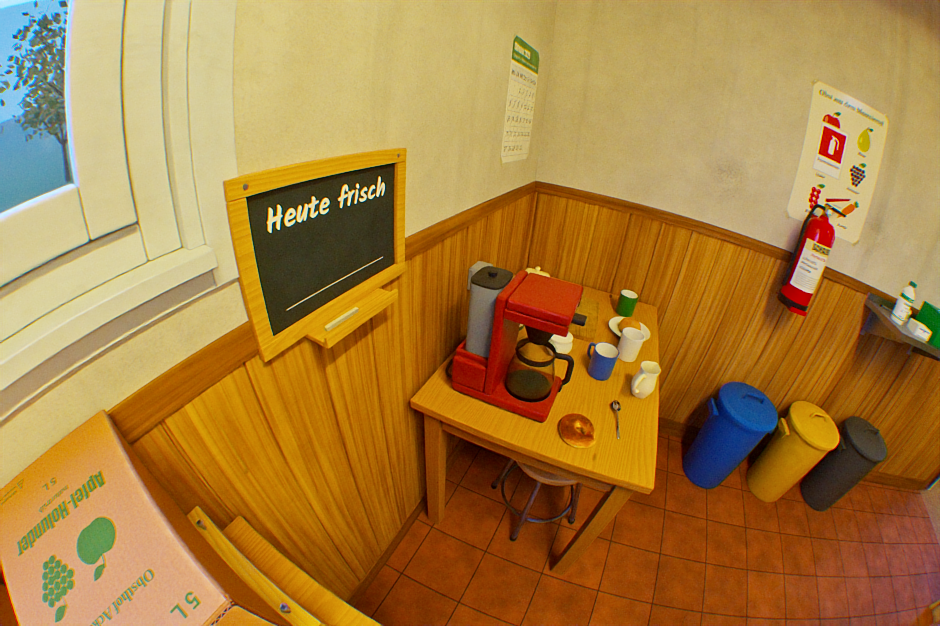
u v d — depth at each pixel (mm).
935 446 829
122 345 233
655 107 1143
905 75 503
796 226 1056
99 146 167
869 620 452
